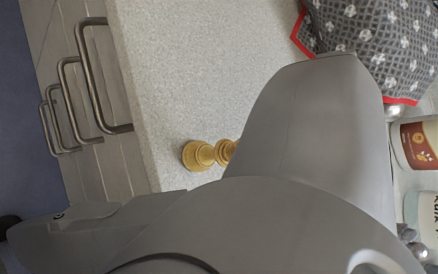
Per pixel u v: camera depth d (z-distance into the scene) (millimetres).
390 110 460
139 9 285
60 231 104
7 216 931
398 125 504
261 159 71
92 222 97
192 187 298
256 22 368
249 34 359
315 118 74
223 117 327
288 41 396
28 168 989
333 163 64
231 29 345
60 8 531
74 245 95
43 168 1013
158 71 290
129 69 277
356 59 101
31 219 117
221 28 337
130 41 277
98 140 478
